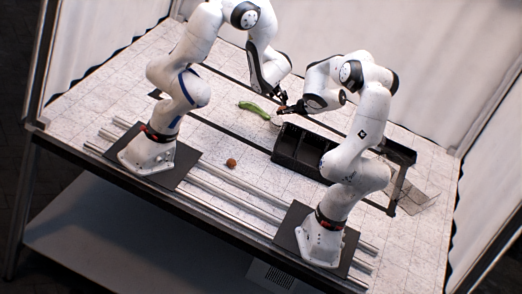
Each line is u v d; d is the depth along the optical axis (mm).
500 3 3062
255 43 2466
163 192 2480
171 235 3277
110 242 3109
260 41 2459
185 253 3216
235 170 2730
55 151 2505
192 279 3104
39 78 2413
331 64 2556
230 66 3379
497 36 3140
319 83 2689
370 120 2258
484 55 3202
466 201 2929
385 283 2507
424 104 3410
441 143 3473
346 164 2268
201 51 2300
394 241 2723
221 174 2645
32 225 3030
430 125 3455
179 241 3264
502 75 3209
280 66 2610
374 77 2311
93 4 2643
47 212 3120
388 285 2504
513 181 2455
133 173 2494
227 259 3280
